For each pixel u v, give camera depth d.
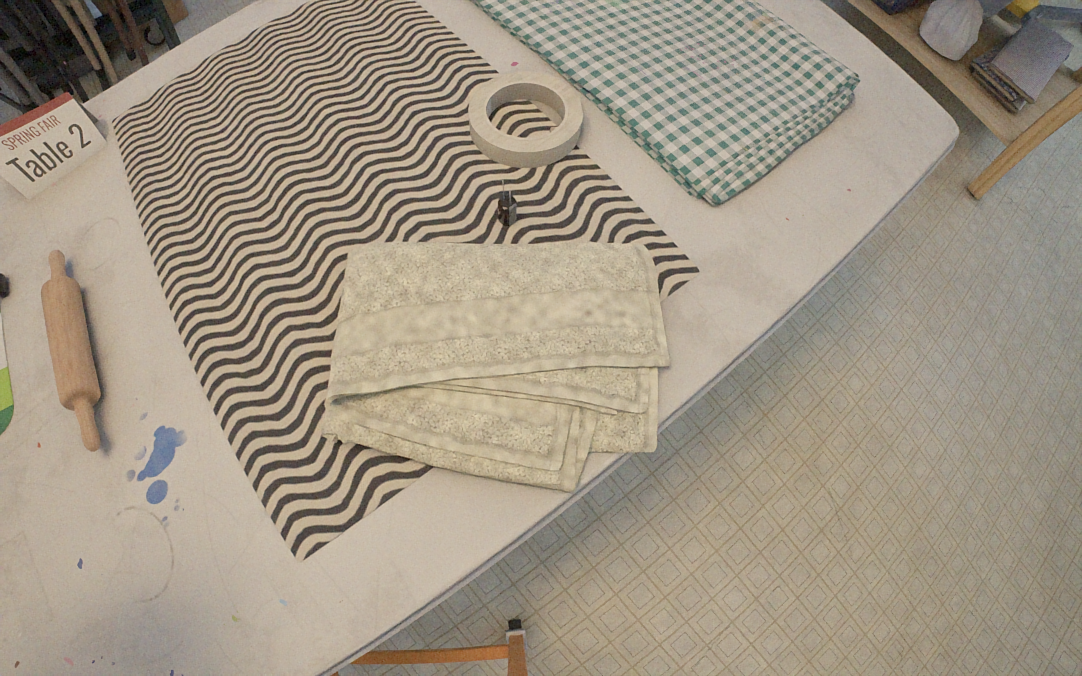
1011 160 1.335
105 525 0.361
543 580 1.057
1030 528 1.134
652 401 0.433
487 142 0.496
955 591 1.068
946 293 1.386
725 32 0.608
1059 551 1.113
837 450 1.193
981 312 1.376
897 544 1.114
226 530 0.377
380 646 0.979
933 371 1.288
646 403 0.428
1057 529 1.136
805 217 0.522
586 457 0.422
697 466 1.163
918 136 0.595
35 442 0.379
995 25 1.596
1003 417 1.254
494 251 0.448
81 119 0.474
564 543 1.087
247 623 0.351
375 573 0.378
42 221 0.464
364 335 0.407
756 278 0.490
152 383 0.413
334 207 0.486
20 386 0.396
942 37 1.372
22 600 0.331
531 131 0.532
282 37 0.576
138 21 1.431
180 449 0.395
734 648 1.020
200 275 0.453
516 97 0.543
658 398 0.443
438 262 0.435
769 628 1.037
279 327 0.441
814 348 1.284
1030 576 1.085
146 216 0.473
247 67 0.555
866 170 0.557
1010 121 1.360
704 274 0.487
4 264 0.441
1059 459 1.216
